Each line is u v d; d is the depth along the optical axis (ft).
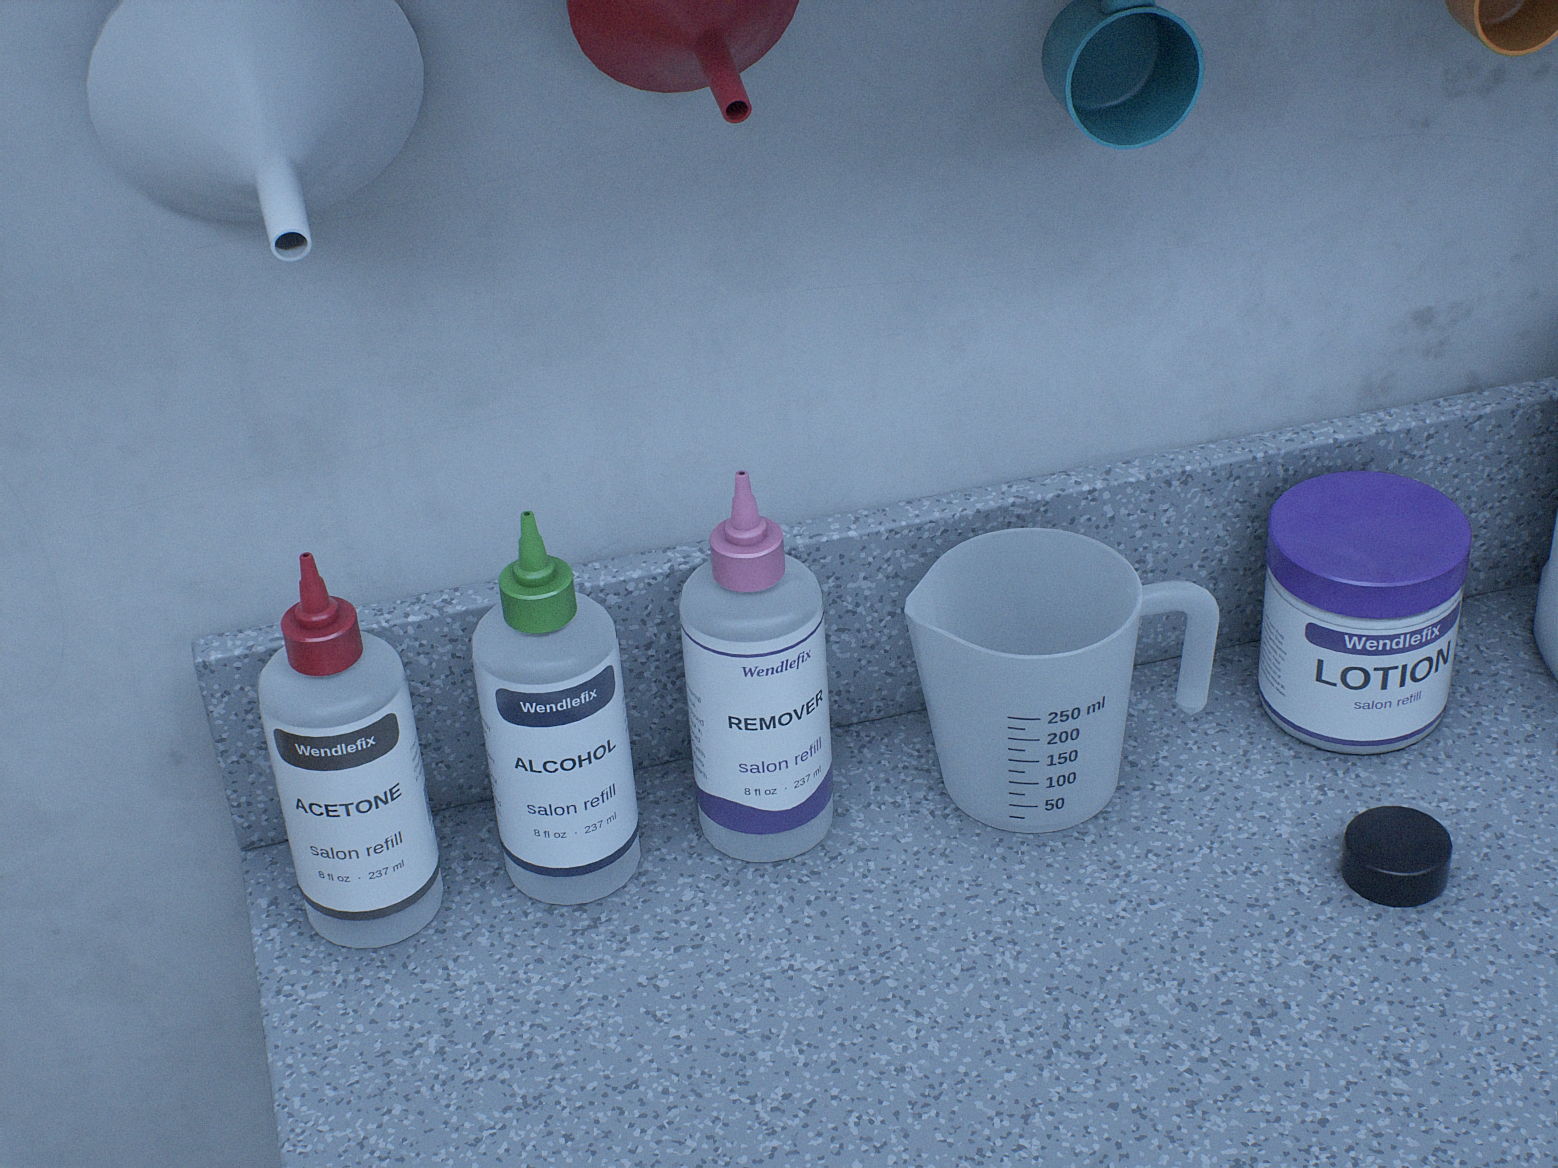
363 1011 3.116
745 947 3.170
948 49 3.072
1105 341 3.383
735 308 3.208
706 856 3.308
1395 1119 2.892
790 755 3.186
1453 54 3.260
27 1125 3.707
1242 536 3.485
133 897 3.511
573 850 3.184
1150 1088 2.948
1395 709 3.345
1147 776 3.388
